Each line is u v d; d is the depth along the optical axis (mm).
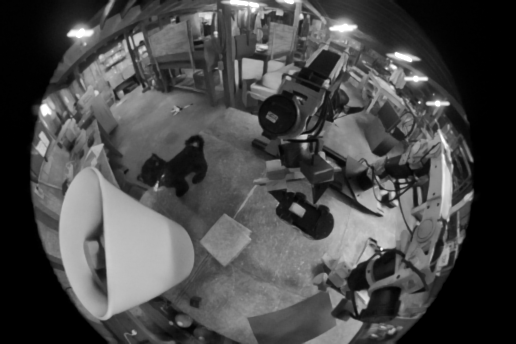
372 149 1590
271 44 1339
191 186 500
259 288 333
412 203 1172
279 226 440
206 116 1806
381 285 80
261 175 535
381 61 2917
